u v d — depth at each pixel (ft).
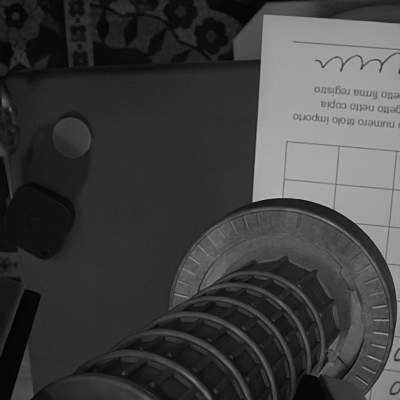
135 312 1.594
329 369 0.456
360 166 1.392
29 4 4.010
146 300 1.584
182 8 3.872
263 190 1.433
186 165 1.512
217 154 1.497
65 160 1.555
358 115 1.373
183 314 0.342
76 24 3.986
